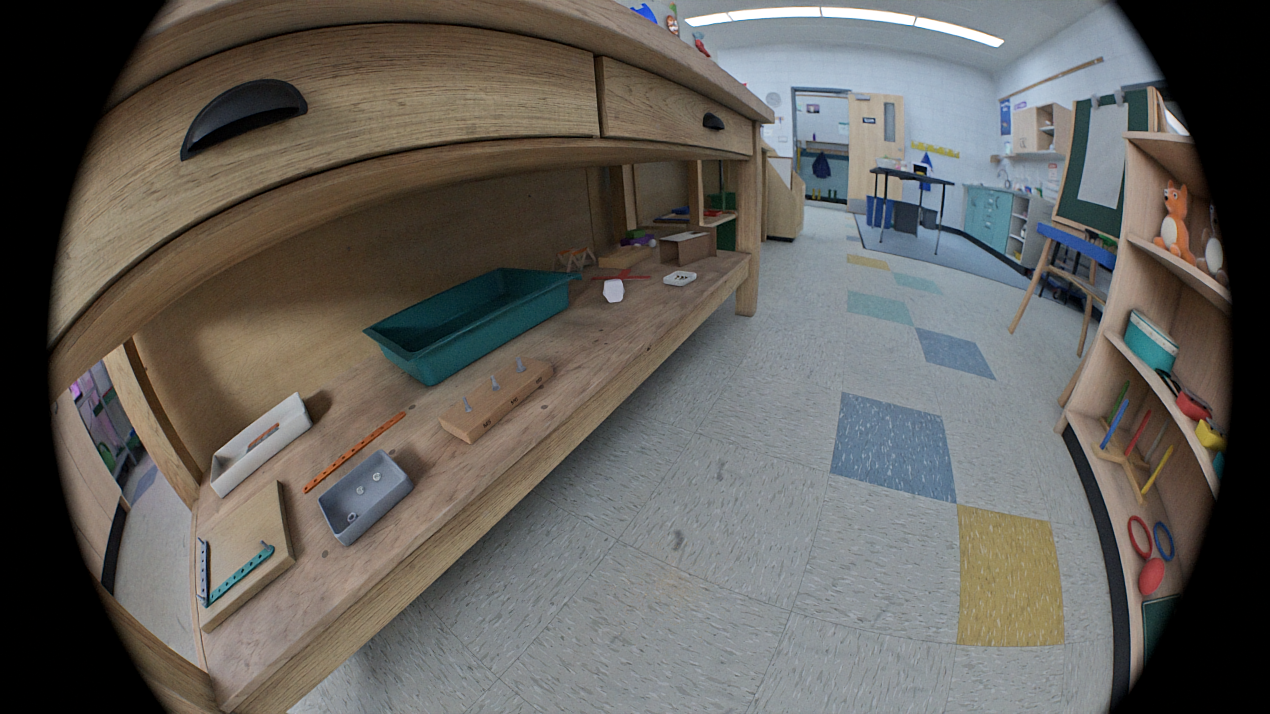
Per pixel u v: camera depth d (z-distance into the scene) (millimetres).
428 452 385
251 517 223
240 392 391
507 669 323
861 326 1137
